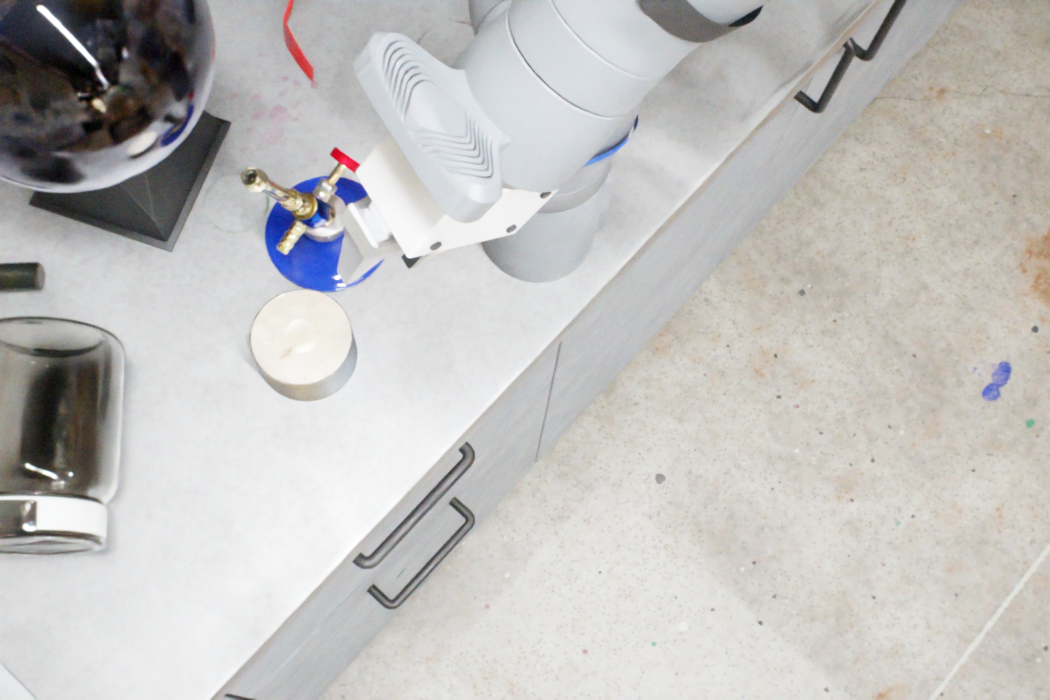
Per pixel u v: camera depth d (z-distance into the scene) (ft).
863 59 4.397
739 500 6.248
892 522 6.246
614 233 3.450
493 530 6.155
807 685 5.997
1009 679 6.043
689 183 3.504
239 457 3.226
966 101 6.960
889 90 6.961
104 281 3.351
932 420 6.410
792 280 6.605
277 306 3.180
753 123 3.566
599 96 1.772
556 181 1.915
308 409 3.270
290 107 3.523
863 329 6.540
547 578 6.097
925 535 6.233
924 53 7.039
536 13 1.745
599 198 3.054
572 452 6.286
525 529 6.163
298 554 3.159
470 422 3.278
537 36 1.748
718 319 6.524
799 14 3.677
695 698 5.958
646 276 4.608
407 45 1.804
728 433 6.347
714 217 4.941
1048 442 6.400
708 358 6.460
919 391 6.453
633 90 1.780
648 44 1.698
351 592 4.285
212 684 3.059
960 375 6.487
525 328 3.359
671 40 1.693
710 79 3.602
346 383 3.295
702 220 4.744
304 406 3.272
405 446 3.252
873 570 6.172
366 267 2.104
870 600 6.128
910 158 6.842
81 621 3.090
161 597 3.115
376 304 3.362
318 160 3.479
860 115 6.908
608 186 3.170
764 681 5.994
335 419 3.265
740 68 3.617
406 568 4.929
